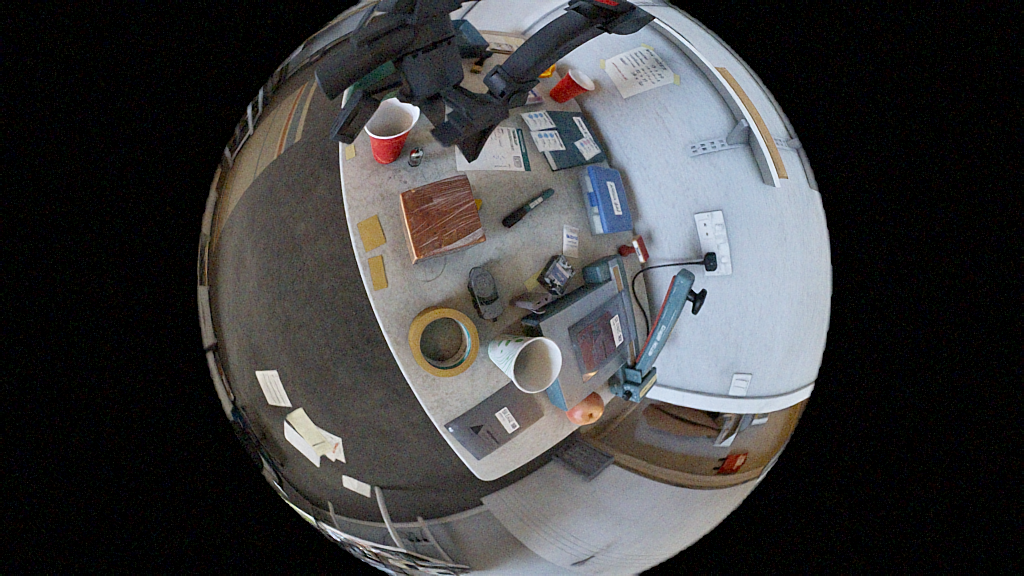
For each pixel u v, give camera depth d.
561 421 0.482
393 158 0.320
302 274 0.769
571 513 0.798
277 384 0.591
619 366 0.480
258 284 0.586
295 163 0.676
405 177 0.348
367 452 0.833
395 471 0.889
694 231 0.464
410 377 0.346
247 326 0.489
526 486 1.166
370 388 0.911
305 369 0.736
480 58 0.361
